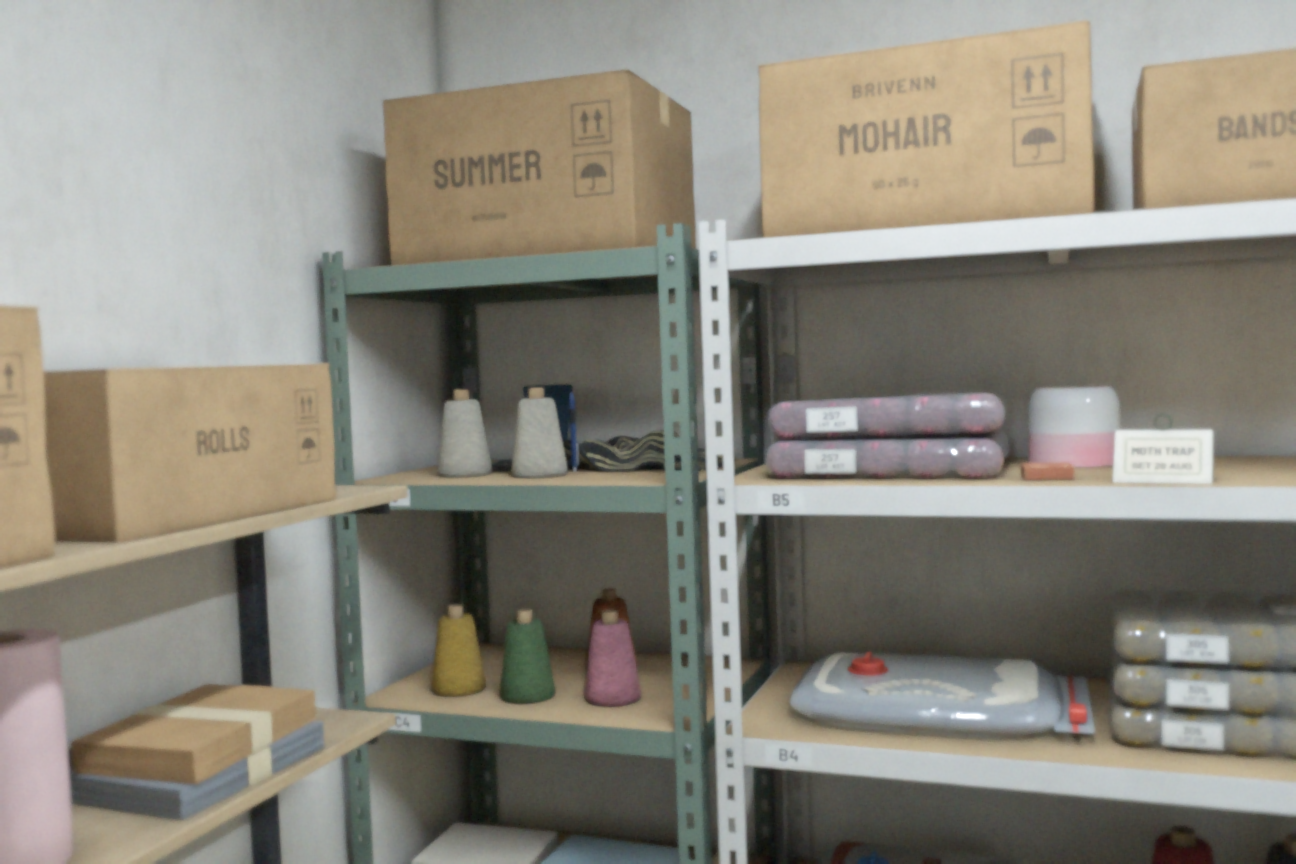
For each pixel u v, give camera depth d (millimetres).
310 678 1877
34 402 1064
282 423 1391
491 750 2350
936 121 1580
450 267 1809
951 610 2019
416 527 2194
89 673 1451
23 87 1371
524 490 1789
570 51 2198
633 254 1702
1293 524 1826
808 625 2110
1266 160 1469
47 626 1392
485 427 2314
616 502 1737
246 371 1334
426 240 1871
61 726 1196
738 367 2124
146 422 1193
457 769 2328
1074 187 1520
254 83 1768
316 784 1888
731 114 2097
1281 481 1482
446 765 2287
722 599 2164
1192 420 1867
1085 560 1937
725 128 2103
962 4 1947
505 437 2300
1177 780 1491
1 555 1028
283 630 1814
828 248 1602
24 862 1154
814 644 2108
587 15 2181
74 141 1441
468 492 1824
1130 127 1870
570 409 1965
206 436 1272
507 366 2288
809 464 1693
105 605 1477
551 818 2319
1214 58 1484
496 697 1944
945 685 1723
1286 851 1724
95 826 1289
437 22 2292
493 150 1821
